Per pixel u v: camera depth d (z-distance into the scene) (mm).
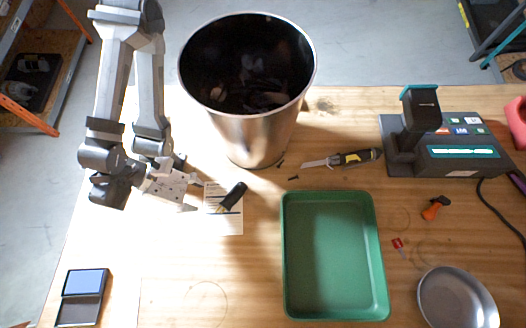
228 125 491
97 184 498
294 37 546
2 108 1822
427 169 667
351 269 635
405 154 687
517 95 824
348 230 671
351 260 643
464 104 817
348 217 684
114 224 696
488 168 655
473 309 589
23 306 1445
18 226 1615
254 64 658
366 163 737
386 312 564
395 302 609
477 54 1970
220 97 698
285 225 676
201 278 639
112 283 639
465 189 711
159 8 494
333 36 2178
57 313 610
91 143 462
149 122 600
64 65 1973
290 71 620
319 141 778
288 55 592
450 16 2230
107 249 671
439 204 660
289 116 511
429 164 661
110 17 450
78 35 2093
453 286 611
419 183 720
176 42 2194
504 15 2062
